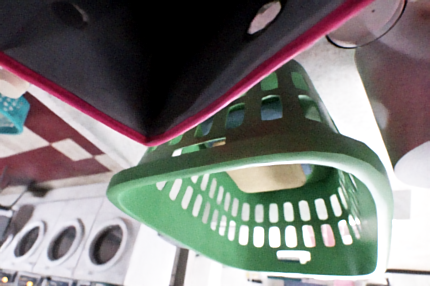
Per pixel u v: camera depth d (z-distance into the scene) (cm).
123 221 238.6
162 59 28.5
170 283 275.1
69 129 213.7
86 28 22.9
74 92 20.4
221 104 17.3
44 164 282.2
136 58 26.0
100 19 24.3
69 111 52.8
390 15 24.9
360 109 49.1
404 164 27.0
